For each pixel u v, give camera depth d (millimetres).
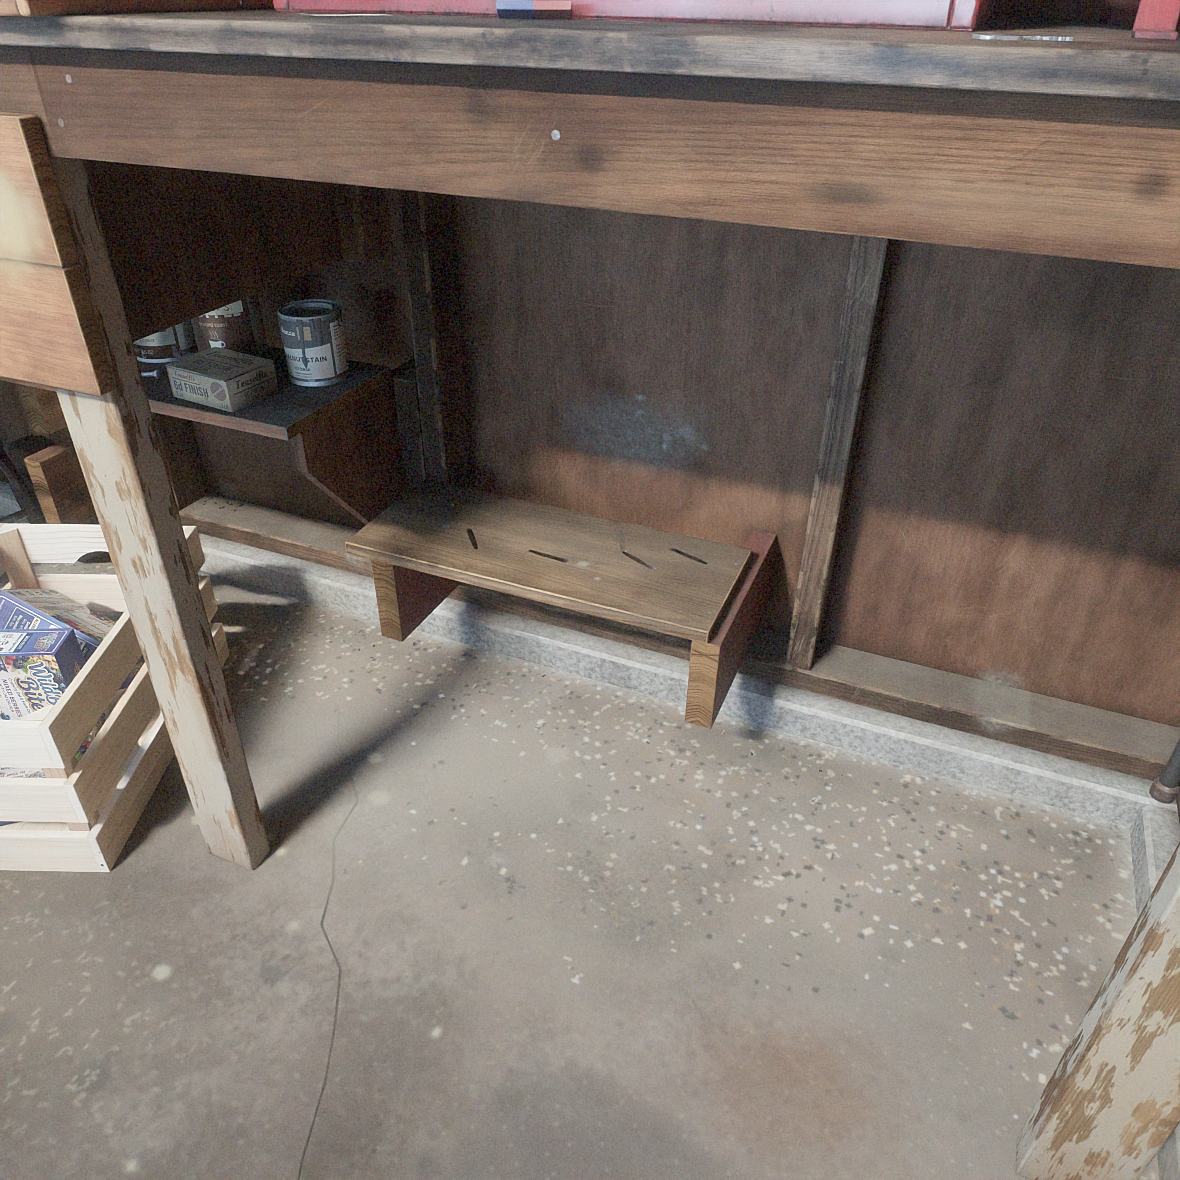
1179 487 1125
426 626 1594
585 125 537
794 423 1278
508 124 555
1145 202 451
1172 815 1197
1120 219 459
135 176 874
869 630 1401
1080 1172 847
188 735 1068
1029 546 1237
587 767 1342
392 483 1467
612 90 522
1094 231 466
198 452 1775
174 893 1150
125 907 1132
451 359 1394
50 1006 1021
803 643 1354
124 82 645
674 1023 1014
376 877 1174
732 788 1311
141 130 661
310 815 1259
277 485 1745
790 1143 910
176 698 1037
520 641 1523
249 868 1178
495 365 1420
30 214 718
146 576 939
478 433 1499
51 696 1214
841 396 1143
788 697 1387
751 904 1146
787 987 1052
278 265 1080
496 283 1347
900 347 1170
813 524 1248
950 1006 1034
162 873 1175
